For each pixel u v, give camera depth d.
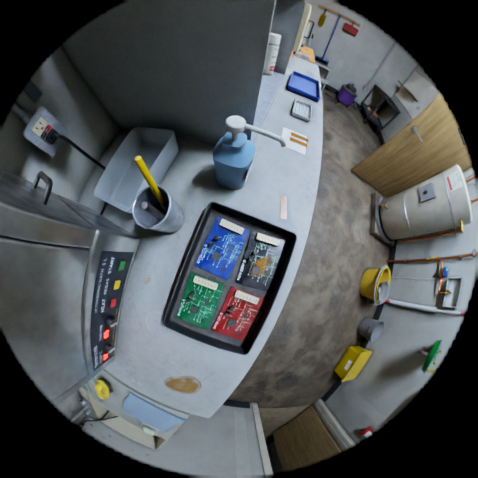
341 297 1.087
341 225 1.203
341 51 0.687
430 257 0.465
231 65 0.115
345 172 1.307
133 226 0.274
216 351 0.234
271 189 0.290
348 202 1.245
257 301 0.241
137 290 0.253
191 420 0.485
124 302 0.247
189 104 0.205
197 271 0.259
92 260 0.142
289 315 1.070
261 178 0.293
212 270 0.257
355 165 1.335
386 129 1.254
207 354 0.232
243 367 0.227
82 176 0.272
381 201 1.170
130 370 0.210
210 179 0.292
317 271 1.133
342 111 1.542
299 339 1.025
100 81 0.123
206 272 0.259
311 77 0.405
